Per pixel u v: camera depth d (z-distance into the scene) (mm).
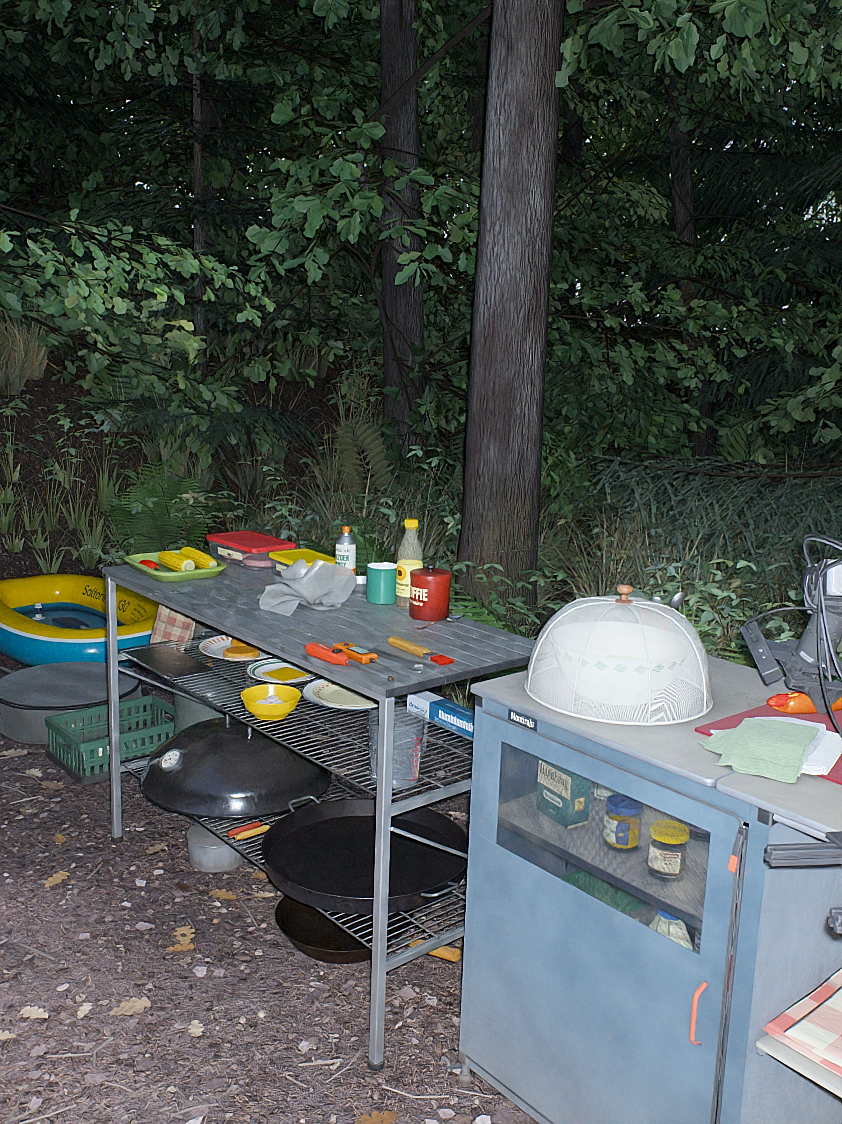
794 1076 1683
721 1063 1660
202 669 2758
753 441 7784
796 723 1678
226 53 8147
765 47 5073
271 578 2785
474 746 1935
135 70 6132
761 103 8369
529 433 4619
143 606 4871
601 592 5161
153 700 3782
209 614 2415
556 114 4430
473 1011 2015
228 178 9081
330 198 5372
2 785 3339
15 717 3664
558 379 7424
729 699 1886
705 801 1554
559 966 1816
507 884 1900
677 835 1596
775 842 1496
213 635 3079
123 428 7037
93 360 5953
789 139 8971
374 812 2678
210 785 2650
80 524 6488
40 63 7983
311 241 9608
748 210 12422
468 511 4743
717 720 1765
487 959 1965
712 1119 1605
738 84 5741
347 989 2356
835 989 1668
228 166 7772
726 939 1548
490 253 4475
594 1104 1789
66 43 7151
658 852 1627
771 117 9008
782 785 1522
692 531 4926
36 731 3652
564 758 1758
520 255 4448
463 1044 2055
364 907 2216
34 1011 2250
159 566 2864
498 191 4419
